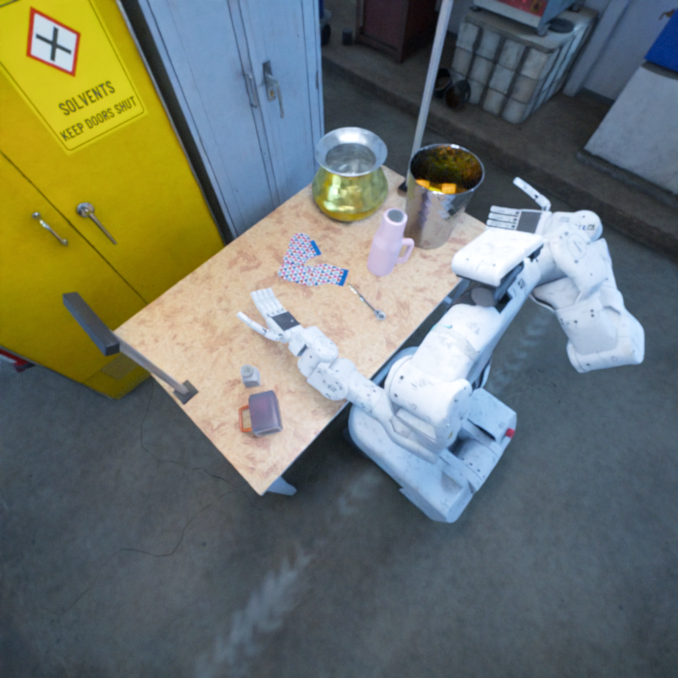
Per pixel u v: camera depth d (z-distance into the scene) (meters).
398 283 1.246
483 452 1.319
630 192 2.261
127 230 1.200
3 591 1.485
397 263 1.285
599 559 1.480
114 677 1.354
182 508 1.606
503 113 2.589
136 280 1.360
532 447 1.685
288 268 1.283
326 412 1.050
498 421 1.367
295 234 1.353
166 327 1.190
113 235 1.176
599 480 1.614
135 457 1.709
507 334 1.951
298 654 1.370
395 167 2.565
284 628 1.406
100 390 1.608
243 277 1.274
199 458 1.700
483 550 1.505
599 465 1.642
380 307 1.205
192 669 1.358
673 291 2.048
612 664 1.333
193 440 1.738
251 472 0.981
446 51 3.044
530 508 1.571
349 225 1.371
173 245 1.379
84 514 1.605
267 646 1.383
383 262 1.182
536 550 1.500
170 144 1.117
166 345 1.160
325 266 1.282
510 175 2.502
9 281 1.037
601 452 1.667
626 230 2.242
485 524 1.547
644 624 1.383
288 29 1.150
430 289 1.232
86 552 1.539
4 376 1.913
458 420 0.648
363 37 3.054
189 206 1.317
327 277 1.261
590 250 0.724
